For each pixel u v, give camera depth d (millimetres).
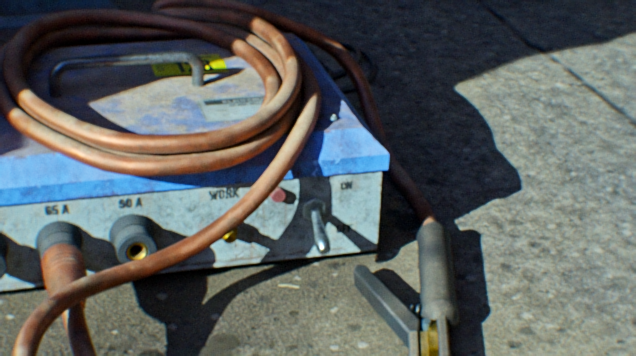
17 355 935
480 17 1900
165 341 1103
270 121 1135
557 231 1306
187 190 1150
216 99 1236
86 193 1120
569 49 1789
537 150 1482
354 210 1208
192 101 1231
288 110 1176
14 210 1114
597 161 1460
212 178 1147
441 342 1067
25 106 1146
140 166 1085
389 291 1146
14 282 1145
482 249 1267
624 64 1743
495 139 1506
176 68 1305
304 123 1161
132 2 1909
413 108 1582
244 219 1119
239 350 1094
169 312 1145
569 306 1176
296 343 1107
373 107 1442
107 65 1229
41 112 1125
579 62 1744
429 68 1706
